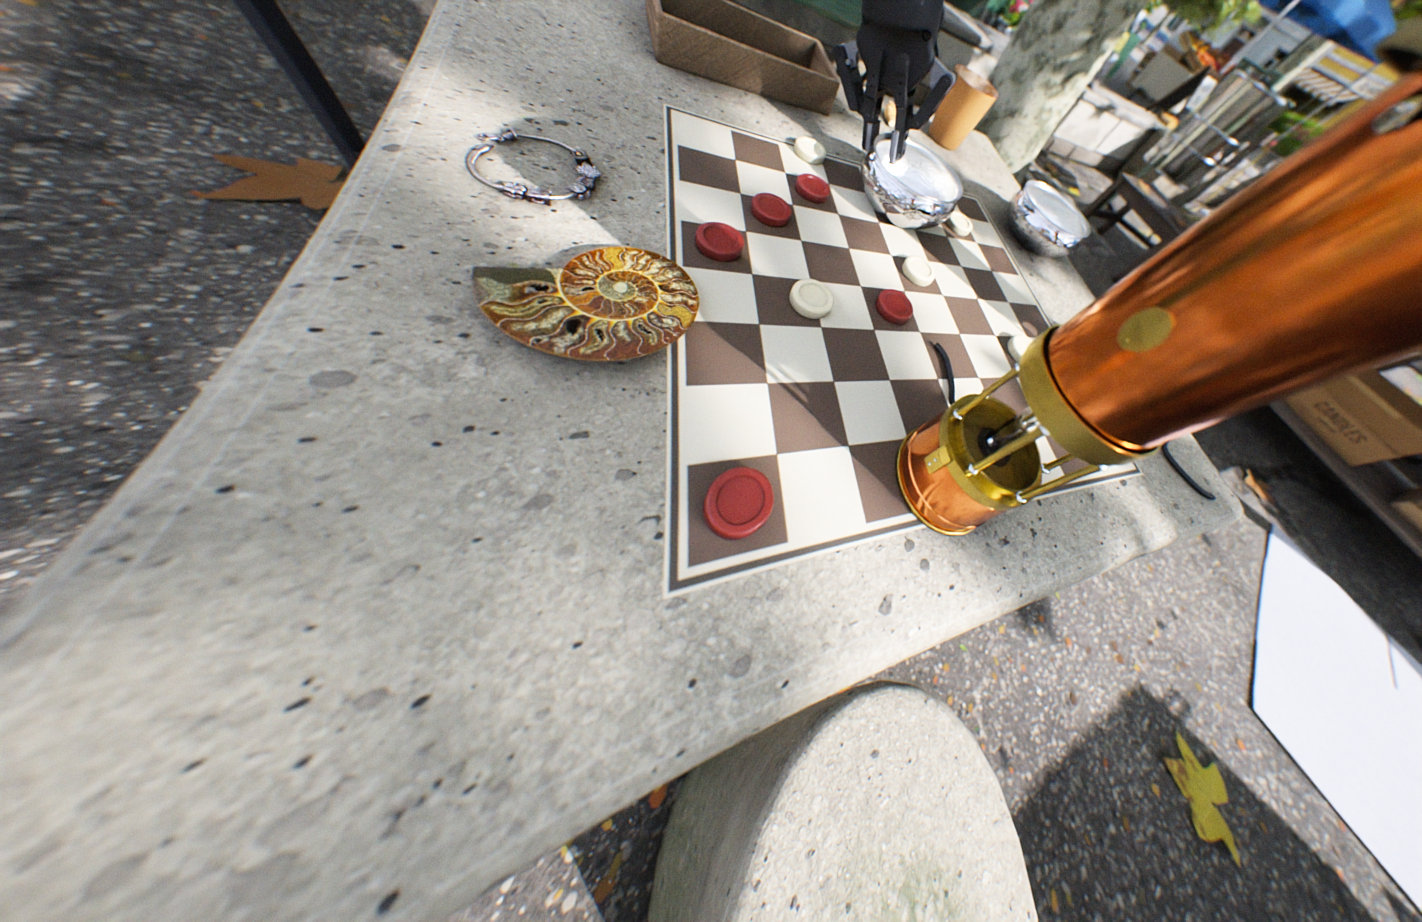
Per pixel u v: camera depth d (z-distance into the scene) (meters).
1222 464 1.918
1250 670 1.301
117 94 0.906
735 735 0.186
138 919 0.132
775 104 0.503
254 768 0.143
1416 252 0.108
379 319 0.211
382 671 0.157
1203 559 1.491
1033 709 0.953
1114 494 0.373
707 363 0.269
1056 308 0.527
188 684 0.147
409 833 0.145
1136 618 1.219
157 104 0.919
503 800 0.153
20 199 0.779
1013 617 1.049
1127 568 1.310
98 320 0.725
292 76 0.780
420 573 0.171
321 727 0.149
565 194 0.291
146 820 0.137
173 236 0.809
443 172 0.268
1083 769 0.936
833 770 0.416
